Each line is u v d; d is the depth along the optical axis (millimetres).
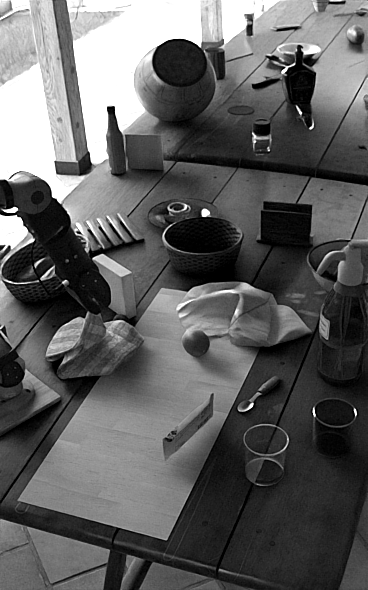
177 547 1281
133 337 1613
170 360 1599
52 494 1386
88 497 1372
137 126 2465
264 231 1859
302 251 1843
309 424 1436
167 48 2197
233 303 1652
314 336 1610
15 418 1515
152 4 6819
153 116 2518
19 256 1848
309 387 1504
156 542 1293
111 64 5406
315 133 2311
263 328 1597
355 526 1279
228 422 1461
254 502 1326
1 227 3686
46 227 1302
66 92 3605
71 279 1420
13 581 2246
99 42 5917
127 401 1528
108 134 2133
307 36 3137
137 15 6519
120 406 1520
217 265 1763
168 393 1531
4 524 2393
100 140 4318
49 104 3697
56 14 3268
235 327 1602
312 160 2168
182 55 2203
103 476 1401
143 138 2164
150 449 1433
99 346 1608
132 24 6273
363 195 2025
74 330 1630
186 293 1758
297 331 1601
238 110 2492
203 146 2296
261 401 1491
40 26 3341
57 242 1339
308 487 1335
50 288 1763
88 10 6860
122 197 2127
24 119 4730
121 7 6802
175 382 1551
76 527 1333
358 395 1476
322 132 2314
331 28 3227
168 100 2304
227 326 1651
